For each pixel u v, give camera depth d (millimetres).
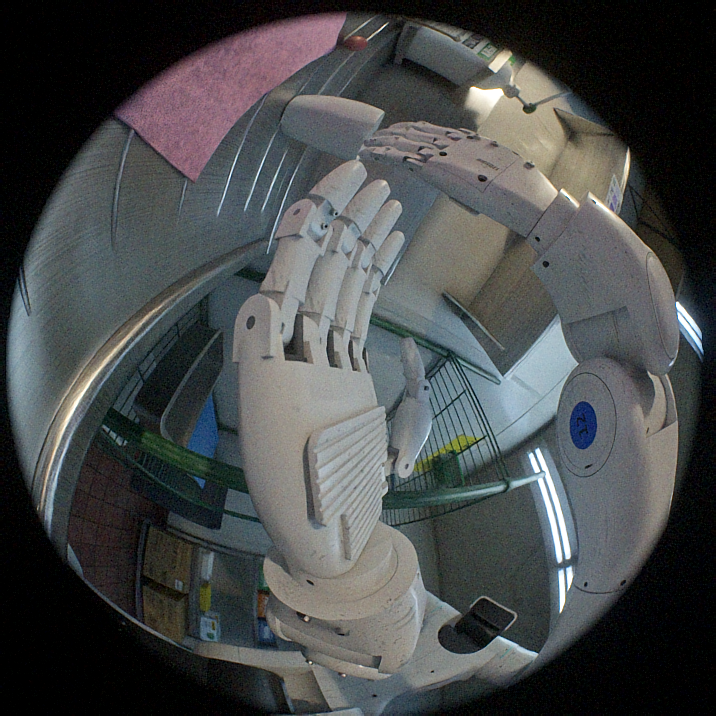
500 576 880
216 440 792
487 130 169
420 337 578
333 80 76
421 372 129
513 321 358
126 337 67
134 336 73
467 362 646
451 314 542
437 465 539
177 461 127
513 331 355
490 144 59
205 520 808
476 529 1469
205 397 448
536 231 68
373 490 79
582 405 67
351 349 93
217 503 1227
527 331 318
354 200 66
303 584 51
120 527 362
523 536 964
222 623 440
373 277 103
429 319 555
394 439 121
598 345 62
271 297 52
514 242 363
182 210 78
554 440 1124
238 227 177
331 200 50
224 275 179
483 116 133
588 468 50
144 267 70
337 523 51
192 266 128
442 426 982
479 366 690
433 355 649
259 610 578
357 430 67
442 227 377
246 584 876
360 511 63
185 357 343
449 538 1704
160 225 66
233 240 182
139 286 72
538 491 1044
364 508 66
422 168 87
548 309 271
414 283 482
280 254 50
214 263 158
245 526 1284
